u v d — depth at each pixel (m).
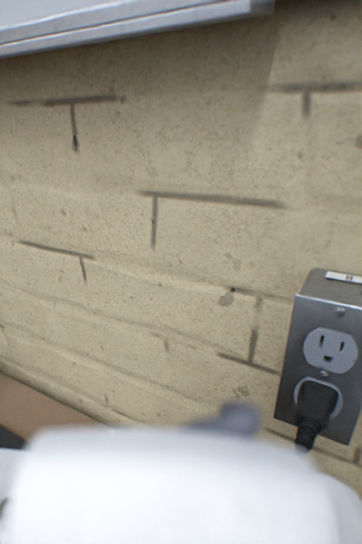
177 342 0.404
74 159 0.370
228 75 0.260
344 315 0.242
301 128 0.250
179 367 0.419
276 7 0.229
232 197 0.298
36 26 0.253
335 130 0.240
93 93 0.326
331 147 0.246
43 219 0.435
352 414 0.270
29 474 0.073
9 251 0.502
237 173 0.287
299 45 0.231
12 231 0.478
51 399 0.574
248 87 0.257
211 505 0.067
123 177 0.348
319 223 0.271
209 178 0.302
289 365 0.282
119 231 0.380
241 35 0.246
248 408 0.083
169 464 0.071
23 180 0.425
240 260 0.319
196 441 0.077
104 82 0.315
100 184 0.366
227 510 0.067
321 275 0.272
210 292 0.351
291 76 0.240
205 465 0.071
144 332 0.426
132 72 0.298
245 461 0.072
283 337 0.329
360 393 0.260
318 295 0.252
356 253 0.266
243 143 0.275
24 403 0.573
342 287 0.255
